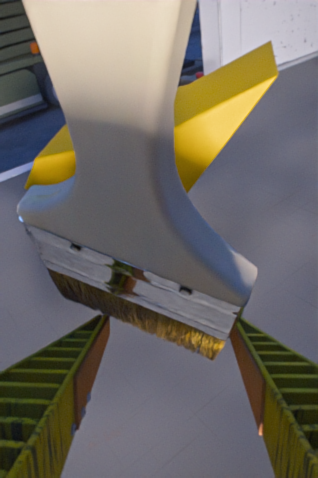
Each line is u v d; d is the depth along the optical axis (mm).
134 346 329
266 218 451
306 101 734
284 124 661
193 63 3060
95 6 51
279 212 457
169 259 104
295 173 524
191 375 300
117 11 50
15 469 69
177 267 106
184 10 52
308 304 341
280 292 356
